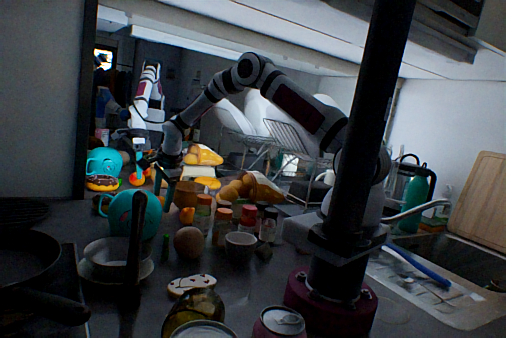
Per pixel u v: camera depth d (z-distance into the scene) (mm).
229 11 928
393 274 853
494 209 1194
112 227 768
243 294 639
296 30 1015
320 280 588
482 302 767
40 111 885
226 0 829
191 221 904
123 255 672
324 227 492
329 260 495
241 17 972
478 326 666
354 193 464
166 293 599
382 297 715
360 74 452
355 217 471
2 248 632
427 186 1173
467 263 1189
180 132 840
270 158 1201
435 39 789
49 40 856
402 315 659
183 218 902
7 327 454
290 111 632
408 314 666
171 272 672
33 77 859
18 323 464
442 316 677
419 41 772
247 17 960
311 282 606
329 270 577
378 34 429
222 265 737
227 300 611
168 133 845
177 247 714
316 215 594
